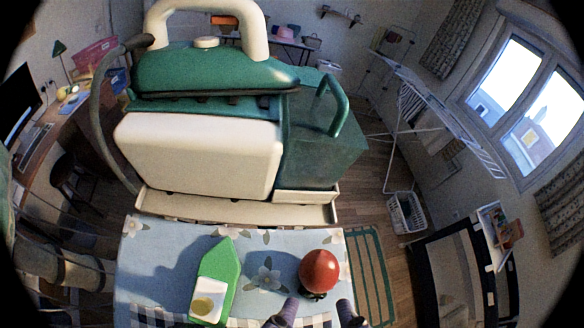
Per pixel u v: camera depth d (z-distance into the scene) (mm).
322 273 171
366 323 71
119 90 957
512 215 599
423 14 1390
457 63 1141
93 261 233
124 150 157
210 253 184
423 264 892
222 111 192
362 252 1103
